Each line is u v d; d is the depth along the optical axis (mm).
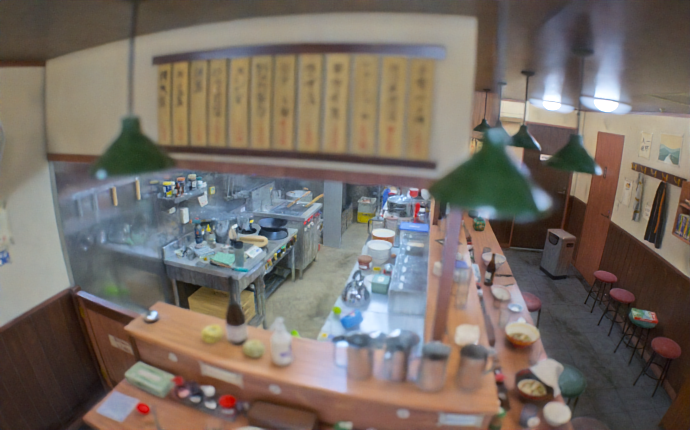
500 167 622
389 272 2540
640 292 2953
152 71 1263
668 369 2198
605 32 870
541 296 3979
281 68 1152
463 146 1126
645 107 2683
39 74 1355
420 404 1147
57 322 1593
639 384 2299
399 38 1078
